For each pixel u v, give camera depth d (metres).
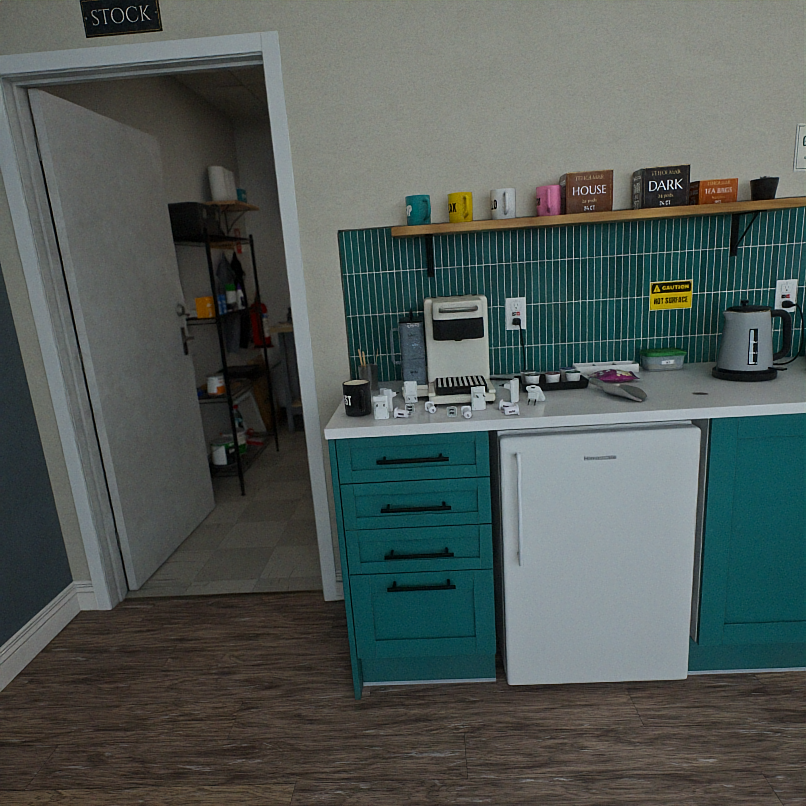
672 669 1.773
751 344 1.778
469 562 1.722
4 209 2.088
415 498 1.687
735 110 1.931
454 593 1.757
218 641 2.197
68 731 1.805
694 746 1.595
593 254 2.057
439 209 2.038
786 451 1.616
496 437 1.707
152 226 2.873
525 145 1.978
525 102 1.946
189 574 2.707
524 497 1.654
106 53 1.940
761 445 1.614
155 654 2.147
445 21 1.896
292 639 2.178
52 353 2.196
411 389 1.820
